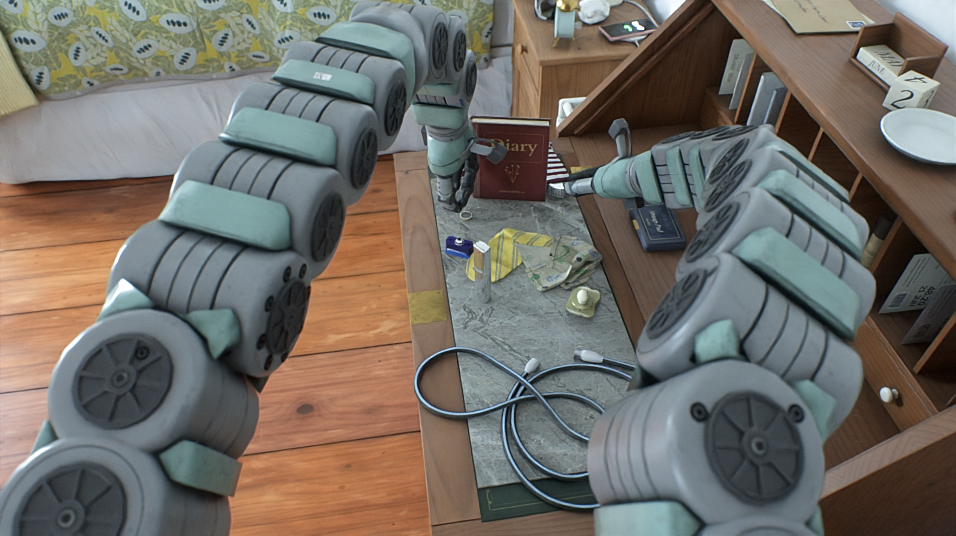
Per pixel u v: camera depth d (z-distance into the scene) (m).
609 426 0.412
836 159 0.971
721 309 0.383
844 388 0.386
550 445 0.827
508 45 2.321
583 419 0.852
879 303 0.884
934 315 0.802
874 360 0.871
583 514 0.771
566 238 1.078
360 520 1.549
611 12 1.940
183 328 0.408
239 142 0.498
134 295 0.423
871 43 0.900
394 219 2.262
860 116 0.825
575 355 0.911
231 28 2.052
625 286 1.013
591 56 1.772
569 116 1.268
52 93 2.086
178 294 0.429
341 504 1.576
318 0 2.036
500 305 0.984
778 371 0.383
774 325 0.387
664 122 1.295
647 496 0.363
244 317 0.424
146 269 0.434
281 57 2.128
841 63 0.912
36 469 0.373
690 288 0.419
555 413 0.847
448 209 1.042
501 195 1.141
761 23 0.993
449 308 0.985
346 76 0.552
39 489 0.367
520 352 0.925
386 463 1.648
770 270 0.409
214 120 2.299
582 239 1.072
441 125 0.887
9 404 1.770
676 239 1.058
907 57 0.875
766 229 0.427
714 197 0.539
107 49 2.041
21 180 2.338
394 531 1.531
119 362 0.397
